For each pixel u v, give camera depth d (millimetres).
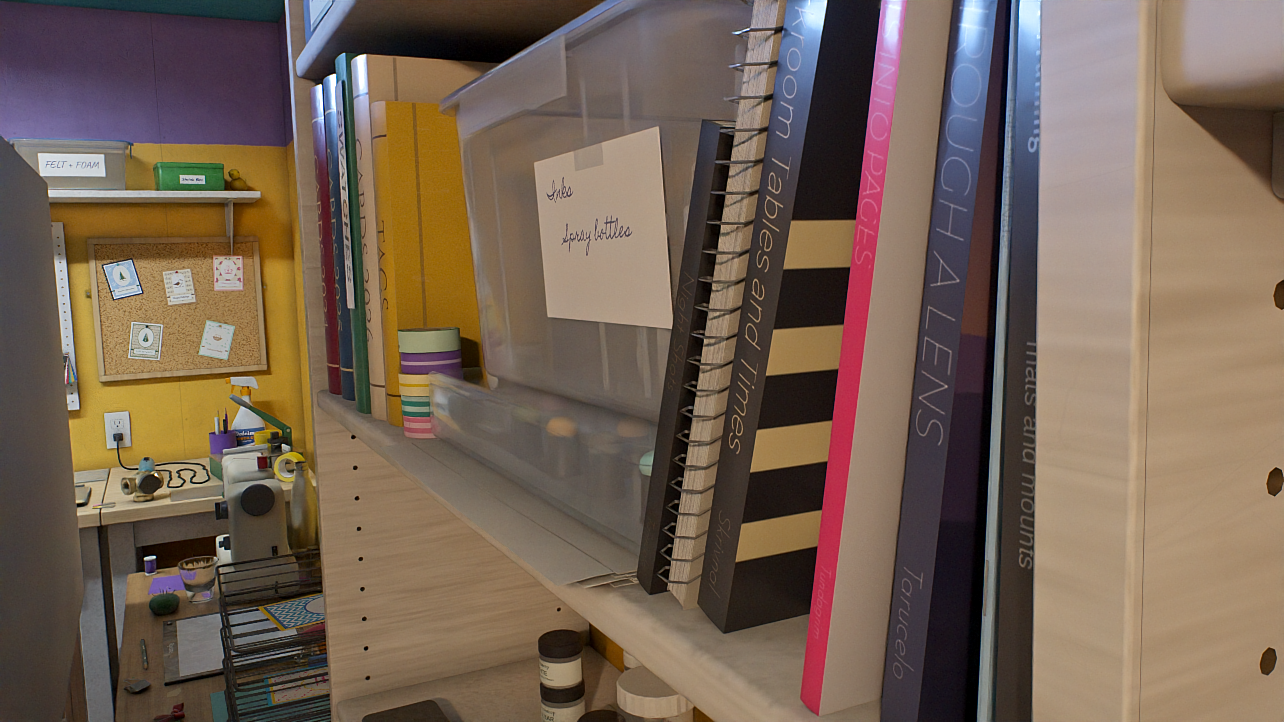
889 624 248
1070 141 152
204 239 3115
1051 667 163
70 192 2746
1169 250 146
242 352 3197
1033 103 173
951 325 205
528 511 438
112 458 3061
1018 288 179
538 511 438
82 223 2974
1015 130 177
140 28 3003
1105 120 146
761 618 307
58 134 2927
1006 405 183
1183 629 155
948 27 206
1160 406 148
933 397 211
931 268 209
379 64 725
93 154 2789
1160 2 141
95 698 2540
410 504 1006
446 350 663
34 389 1556
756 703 258
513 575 1064
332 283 902
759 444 279
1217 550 158
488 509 447
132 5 2923
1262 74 131
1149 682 152
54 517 1699
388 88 729
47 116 2911
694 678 286
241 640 1984
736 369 283
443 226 719
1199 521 155
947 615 221
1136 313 145
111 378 3026
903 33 201
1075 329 154
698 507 309
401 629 1012
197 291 3122
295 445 3309
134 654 1945
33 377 1556
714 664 280
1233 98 140
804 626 306
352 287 782
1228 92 137
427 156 710
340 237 856
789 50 249
